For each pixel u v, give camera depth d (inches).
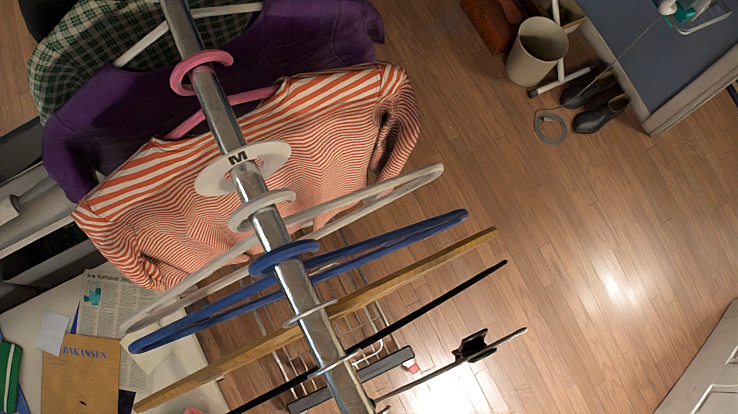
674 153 87.90
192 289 23.13
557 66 87.05
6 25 87.98
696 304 81.35
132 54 23.35
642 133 88.44
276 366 76.16
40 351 47.18
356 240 81.34
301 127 26.07
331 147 31.98
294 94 23.29
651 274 82.27
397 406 75.59
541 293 80.69
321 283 79.49
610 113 85.64
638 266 82.49
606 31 87.17
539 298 80.49
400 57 89.34
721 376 67.48
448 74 89.01
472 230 82.61
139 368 47.47
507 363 77.84
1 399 45.17
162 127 29.93
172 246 35.71
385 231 81.90
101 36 26.83
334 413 74.91
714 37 65.46
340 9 27.24
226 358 20.29
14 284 49.70
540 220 83.56
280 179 33.51
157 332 21.88
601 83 89.21
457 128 86.65
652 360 78.76
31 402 45.82
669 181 86.51
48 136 25.56
